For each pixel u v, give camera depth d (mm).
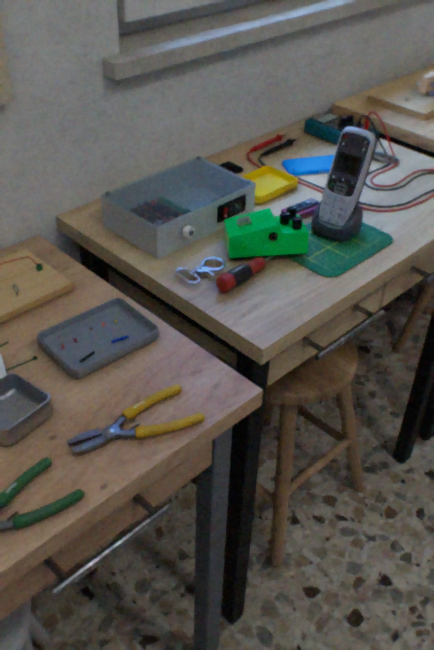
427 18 1731
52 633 1416
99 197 1242
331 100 1604
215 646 1302
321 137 1468
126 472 783
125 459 798
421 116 1517
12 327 980
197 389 892
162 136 1281
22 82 1031
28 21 994
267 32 1300
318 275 1068
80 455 800
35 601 1469
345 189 1113
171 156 1322
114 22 1096
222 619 1449
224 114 1372
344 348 1450
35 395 855
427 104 1553
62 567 812
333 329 1123
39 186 1139
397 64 1731
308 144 1450
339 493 1714
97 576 1519
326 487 1727
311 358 1425
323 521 1648
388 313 2299
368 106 1575
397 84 1650
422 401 1646
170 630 1428
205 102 1319
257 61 1368
